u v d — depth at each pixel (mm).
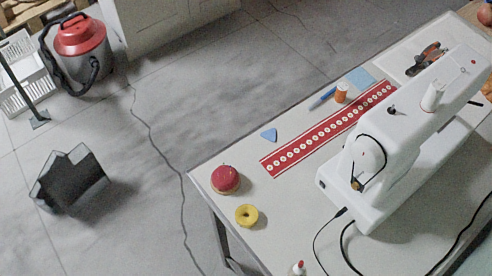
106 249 1518
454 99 649
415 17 2396
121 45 2270
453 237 771
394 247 767
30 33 2399
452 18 1226
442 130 854
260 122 1898
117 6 1805
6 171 1747
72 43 1844
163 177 1724
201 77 2087
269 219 817
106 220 1598
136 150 1814
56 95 2042
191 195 1669
